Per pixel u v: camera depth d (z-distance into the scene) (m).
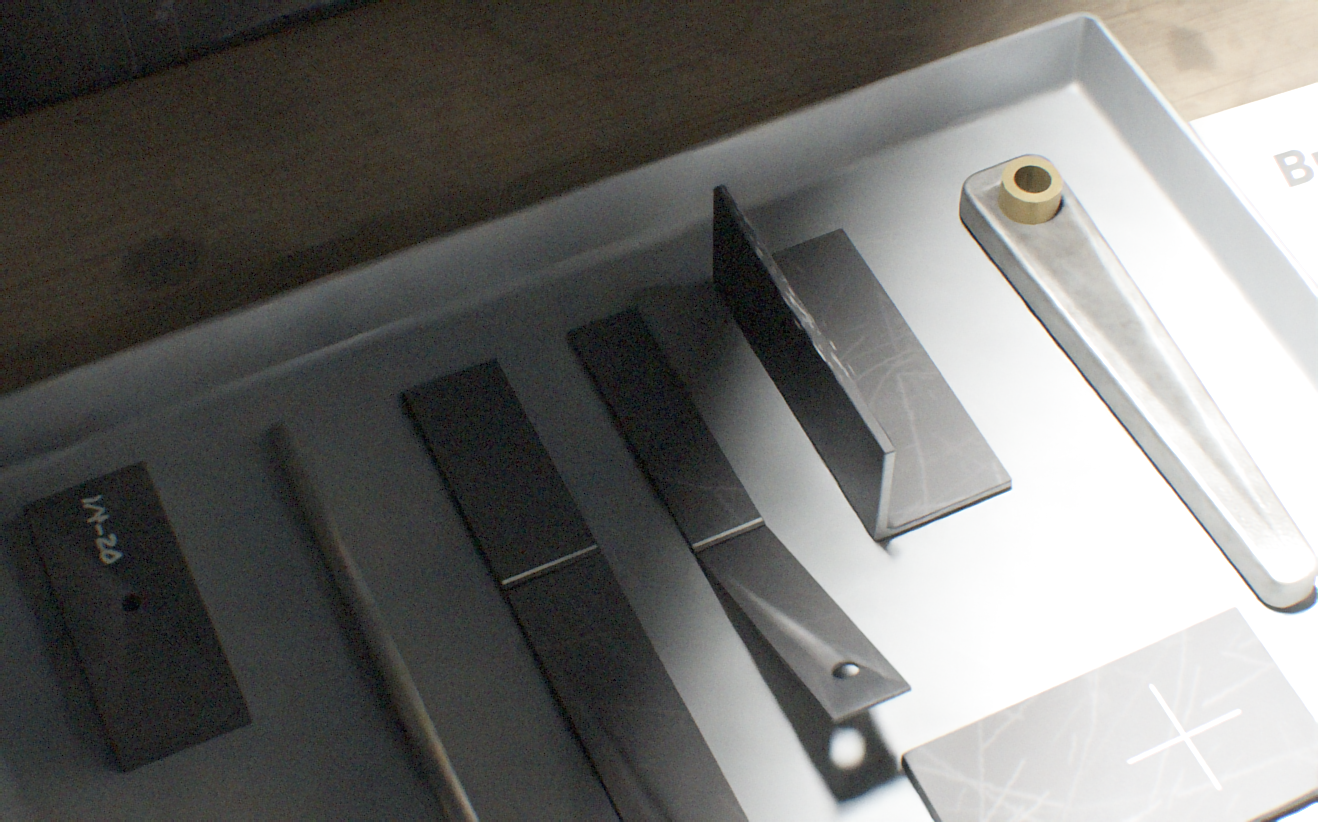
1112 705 0.545
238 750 0.549
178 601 0.560
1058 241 0.618
